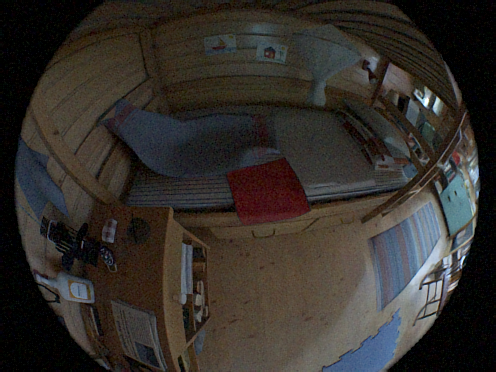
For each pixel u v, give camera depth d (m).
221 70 0.803
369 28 0.183
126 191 0.618
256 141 0.707
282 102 1.061
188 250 0.553
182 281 0.439
